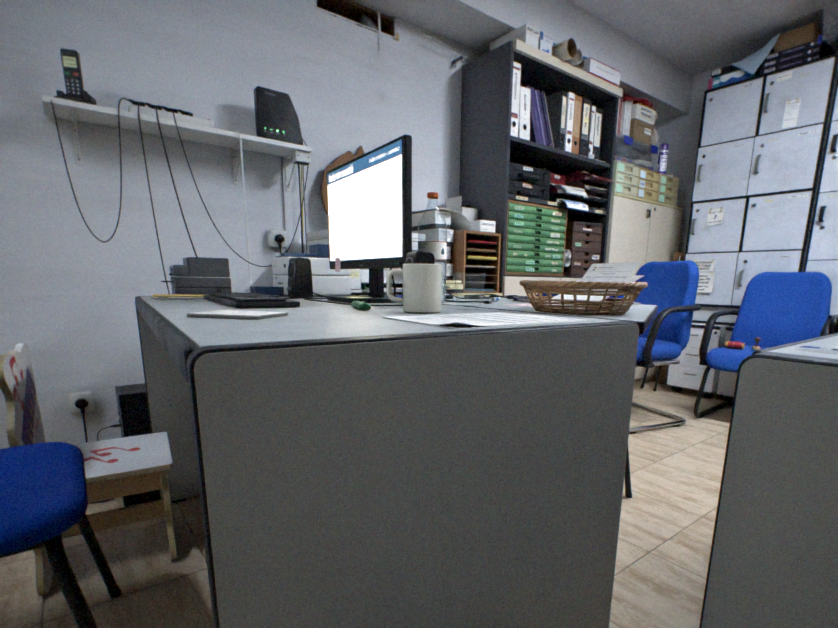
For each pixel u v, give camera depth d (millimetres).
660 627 1114
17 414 1117
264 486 483
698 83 3556
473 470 648
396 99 2424
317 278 1624
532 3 2478
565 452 757
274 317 781
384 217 1210
